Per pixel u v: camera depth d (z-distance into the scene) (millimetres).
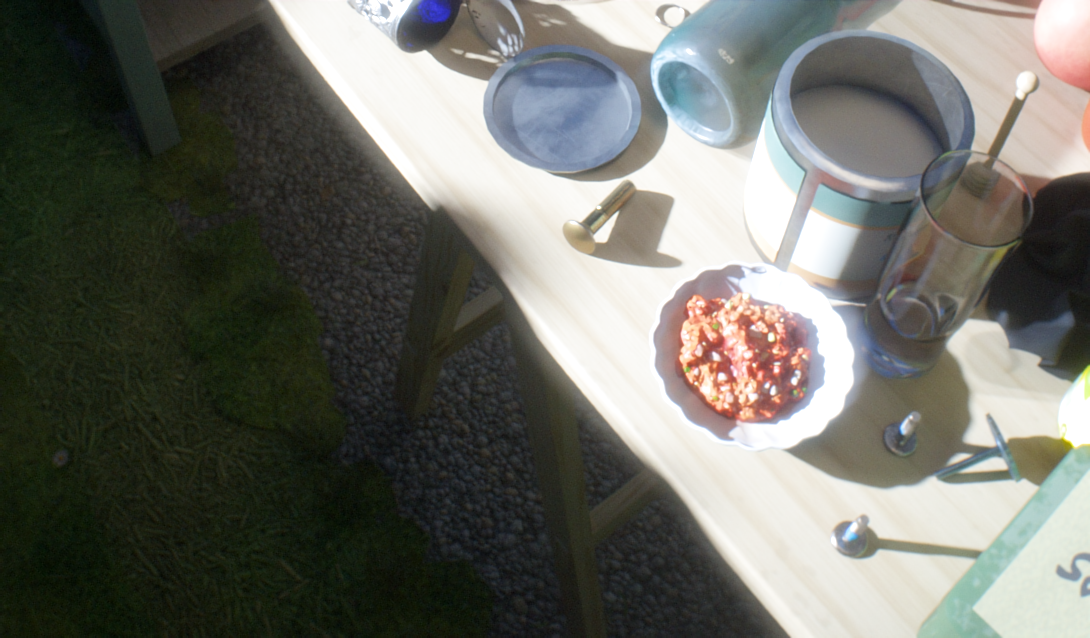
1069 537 525
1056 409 632
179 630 1227
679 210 713
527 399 957
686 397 614
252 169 1635
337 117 1701
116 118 1682
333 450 1371
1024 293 678
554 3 821
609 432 1404
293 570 1279
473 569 1286
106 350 1445
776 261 676
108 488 1328
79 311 1478
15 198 1585
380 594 1262
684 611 1265
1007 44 812
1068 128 765
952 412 630
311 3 812
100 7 1413
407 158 730
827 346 634
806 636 552
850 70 689
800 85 688
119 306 1486
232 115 1695
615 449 1390
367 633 1237
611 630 1249
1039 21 769
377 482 1348
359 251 1556
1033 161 746
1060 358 652
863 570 572
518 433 1398
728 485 600
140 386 1416
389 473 1358
